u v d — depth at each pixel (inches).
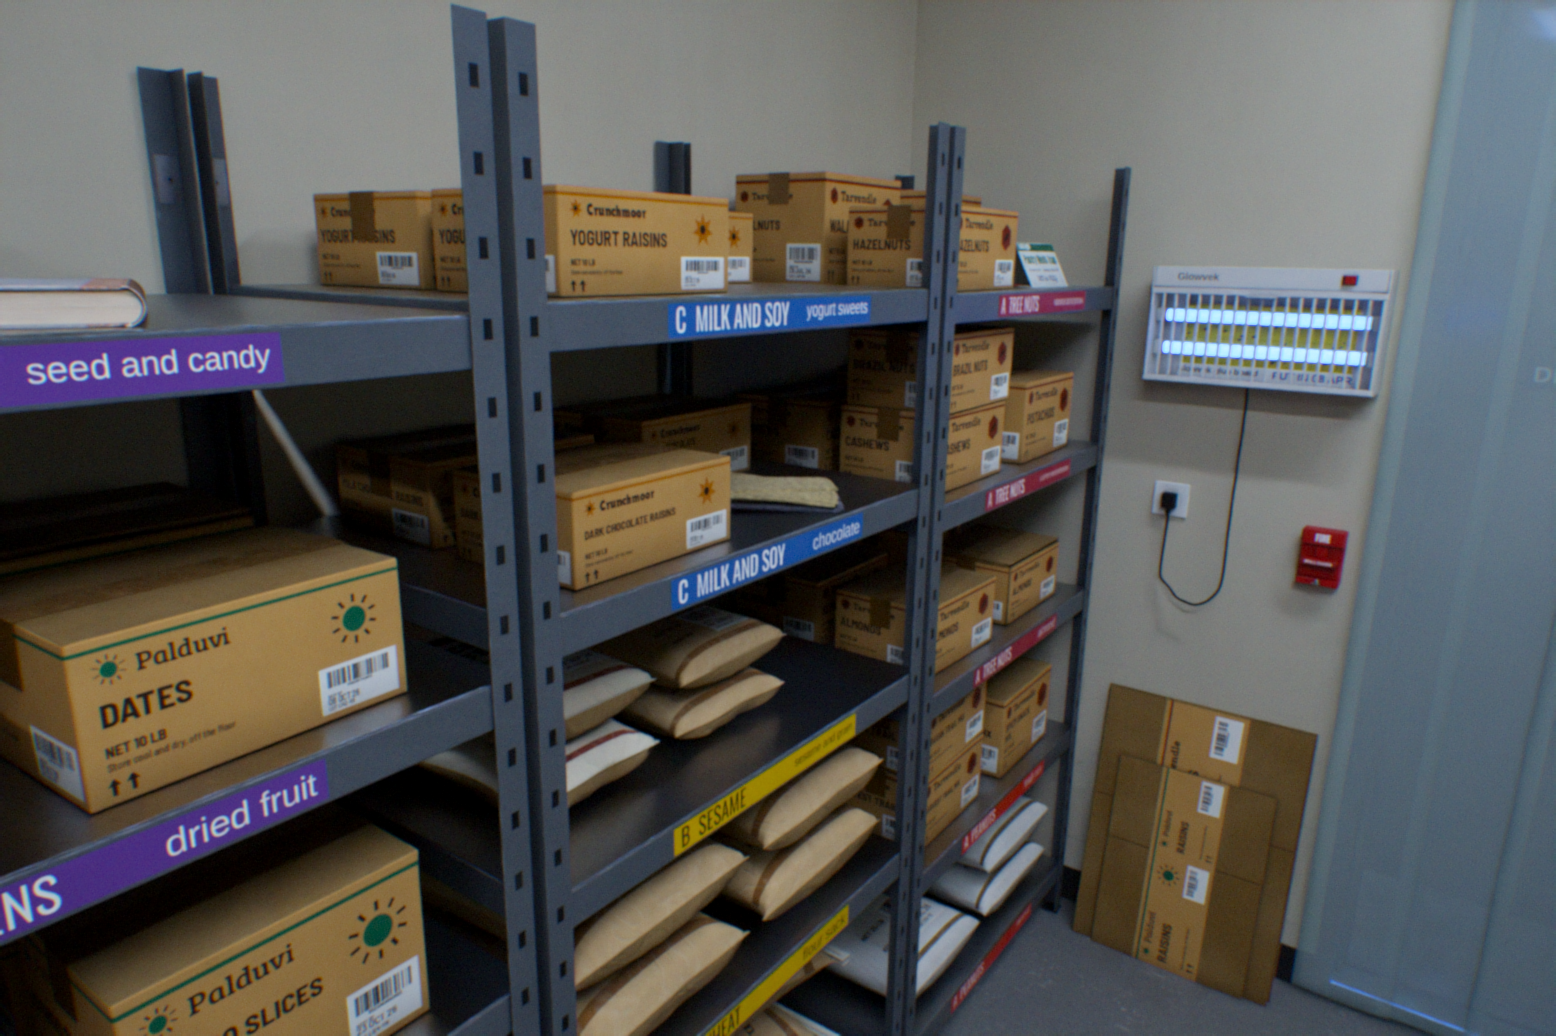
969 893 101.36
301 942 39.32
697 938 61.09
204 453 54.57
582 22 70.90
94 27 47.84
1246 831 99.58
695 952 60.38
